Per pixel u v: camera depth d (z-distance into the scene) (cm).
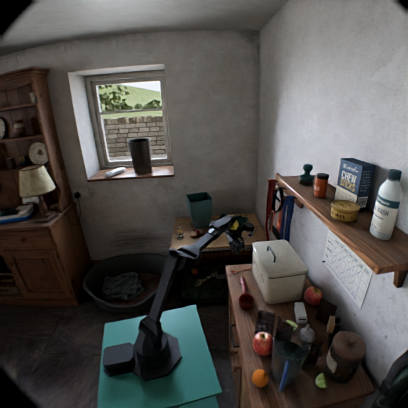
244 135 208.1
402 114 57.3
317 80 100.4
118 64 177.8
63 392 133.3
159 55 178.2
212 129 203.8
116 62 177.0
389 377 50.6
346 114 82.5
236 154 214.0
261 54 179.5
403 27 50.4
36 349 161.9
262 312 99.5
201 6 127.1
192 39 175.7
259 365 77.9
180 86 188.6
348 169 72.3
